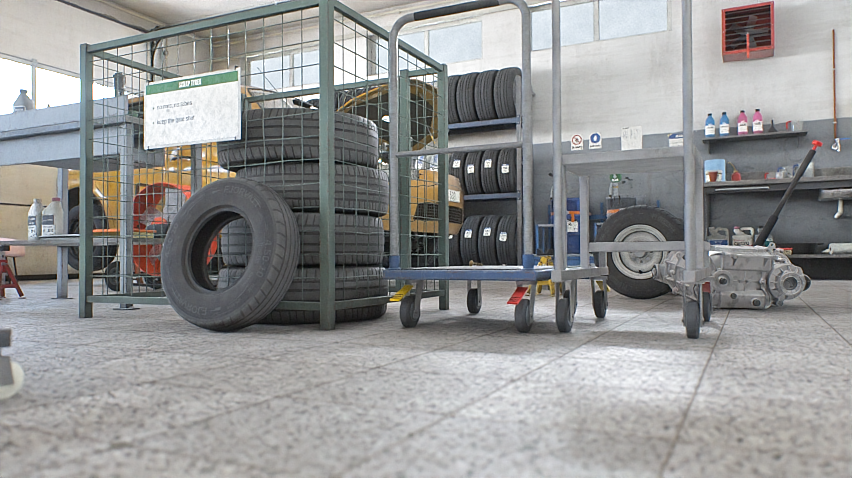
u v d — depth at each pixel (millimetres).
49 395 1096
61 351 1617
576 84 7289
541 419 909
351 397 1059
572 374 1253
